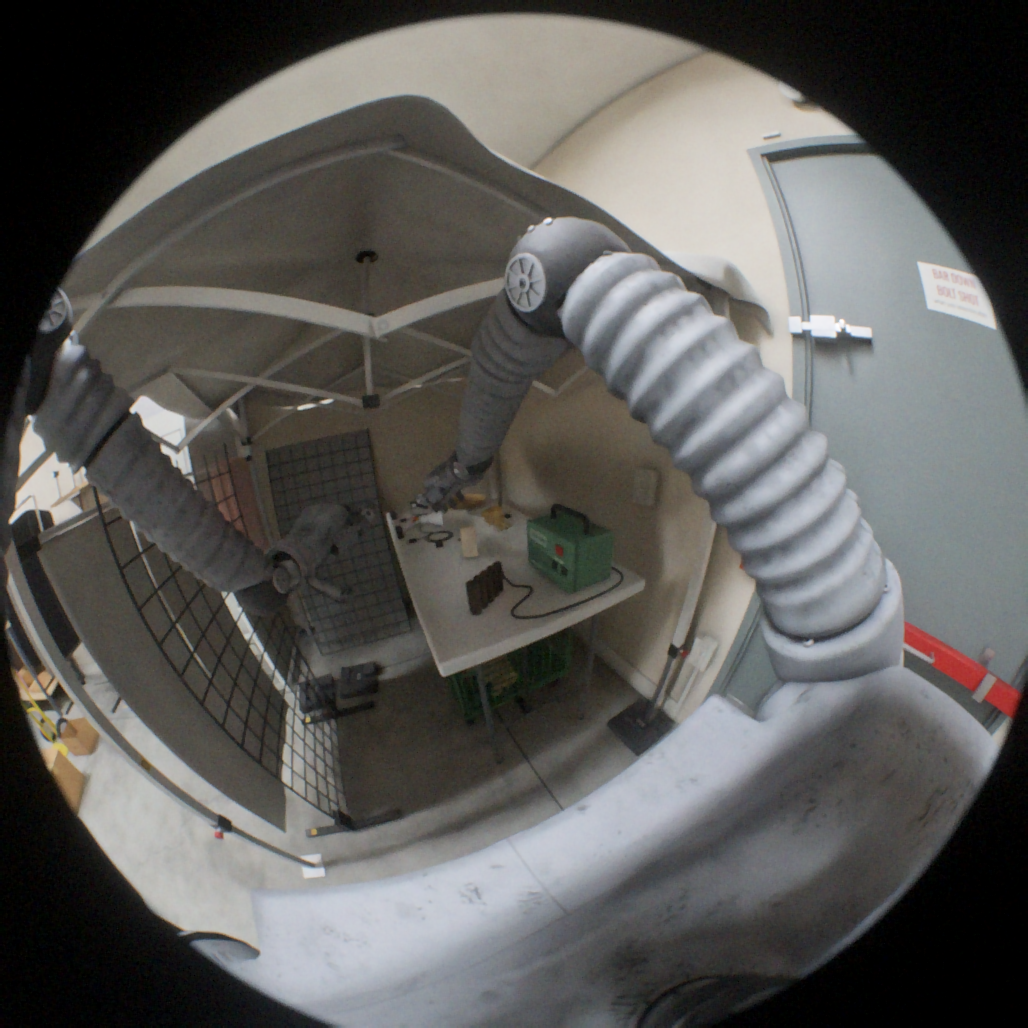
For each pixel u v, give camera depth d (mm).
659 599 1021
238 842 360
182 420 610
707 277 318
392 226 363
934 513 207
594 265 135
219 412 557
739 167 216
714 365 121
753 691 712
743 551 158
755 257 372
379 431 1544
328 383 1195
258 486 1190
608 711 1125
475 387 333
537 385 1063
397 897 64
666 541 944
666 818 100
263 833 450
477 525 1262
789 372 447
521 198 217
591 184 617
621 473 1060
